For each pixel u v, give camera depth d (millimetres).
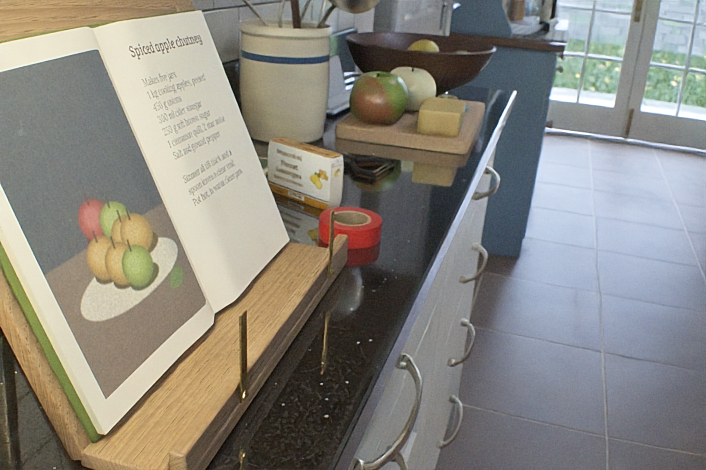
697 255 3010
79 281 361
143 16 488
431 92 1101
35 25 383
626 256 2949
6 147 333
